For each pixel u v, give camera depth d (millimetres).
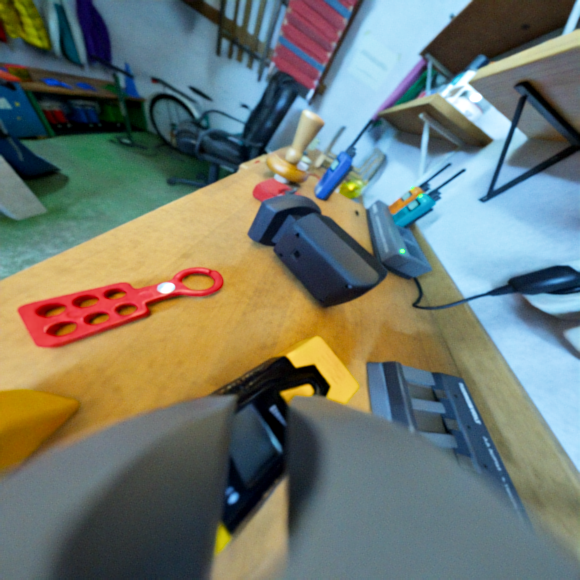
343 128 931
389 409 141
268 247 238
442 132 514
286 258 199
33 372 93
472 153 485
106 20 1396
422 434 132
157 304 138
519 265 264
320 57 1192
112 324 111
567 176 275
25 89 1109
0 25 1042
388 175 931
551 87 221
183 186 1623
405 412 130
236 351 140
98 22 1353
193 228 203
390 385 149
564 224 247
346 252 157
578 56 171
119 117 1707
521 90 247
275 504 99
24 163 944
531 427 171
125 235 162
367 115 1583
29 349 97
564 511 139
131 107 1804
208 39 1385
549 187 287
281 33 1139
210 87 1613
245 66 1468
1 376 88
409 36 1219
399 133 1180
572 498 139
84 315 108
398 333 239
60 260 129
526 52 223
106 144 1541
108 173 1340
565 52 175
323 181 414
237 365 134
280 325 171
